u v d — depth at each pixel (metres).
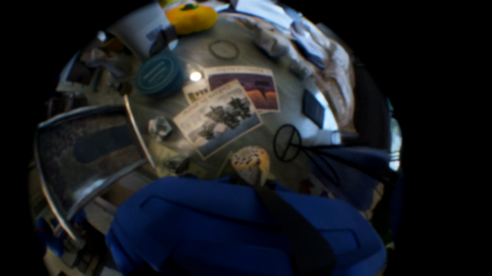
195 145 0.171
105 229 0.280
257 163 0.125
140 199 0.055
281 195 0.056
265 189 0.061
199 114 0.144
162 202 0.057
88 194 0.053
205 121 0.151
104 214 0.218
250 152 0.139
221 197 0.058
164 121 0.131
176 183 0.078
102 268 0.271
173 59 0.063
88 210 0.214
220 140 0.170
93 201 0.196
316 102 0.111
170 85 0.093
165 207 0.053
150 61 0.055
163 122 0.131
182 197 0.059
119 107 0.089
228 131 0.162
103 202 0.231
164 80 0.083
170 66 0.070
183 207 0.053
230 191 0.064
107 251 0.433
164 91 0.099
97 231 0.653
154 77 0.076
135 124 0.124
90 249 0.474
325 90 0.171
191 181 0.081
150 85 0.082
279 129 0.156
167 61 0.063
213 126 0.156
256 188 0.063
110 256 0.457
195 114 0.143
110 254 0.466
